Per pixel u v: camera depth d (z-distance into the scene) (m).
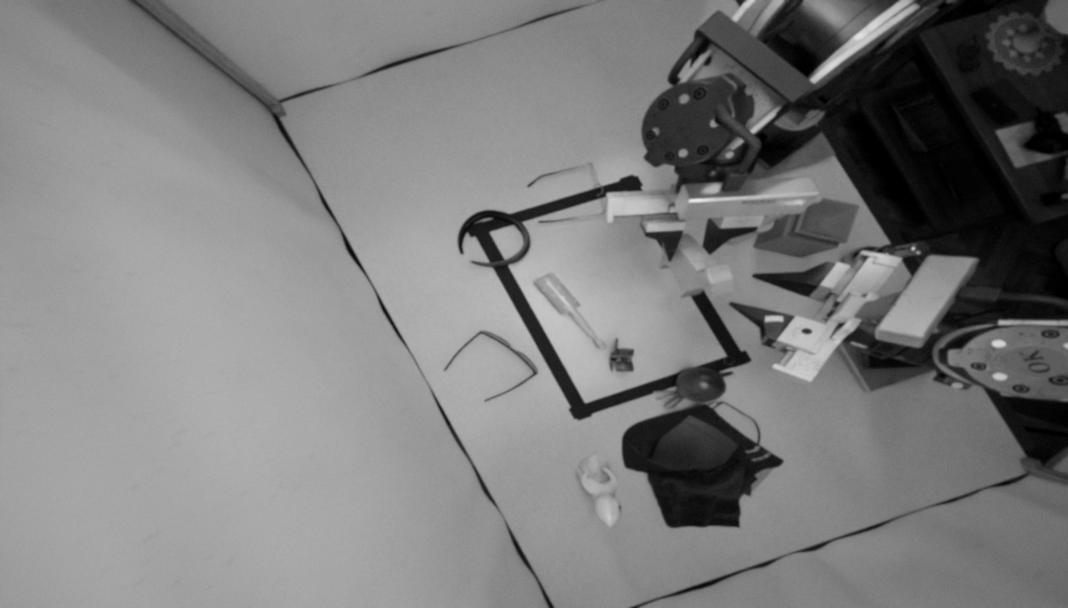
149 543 0.198
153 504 0.209
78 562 0.171
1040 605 0.466
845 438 0.672
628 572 0.662
